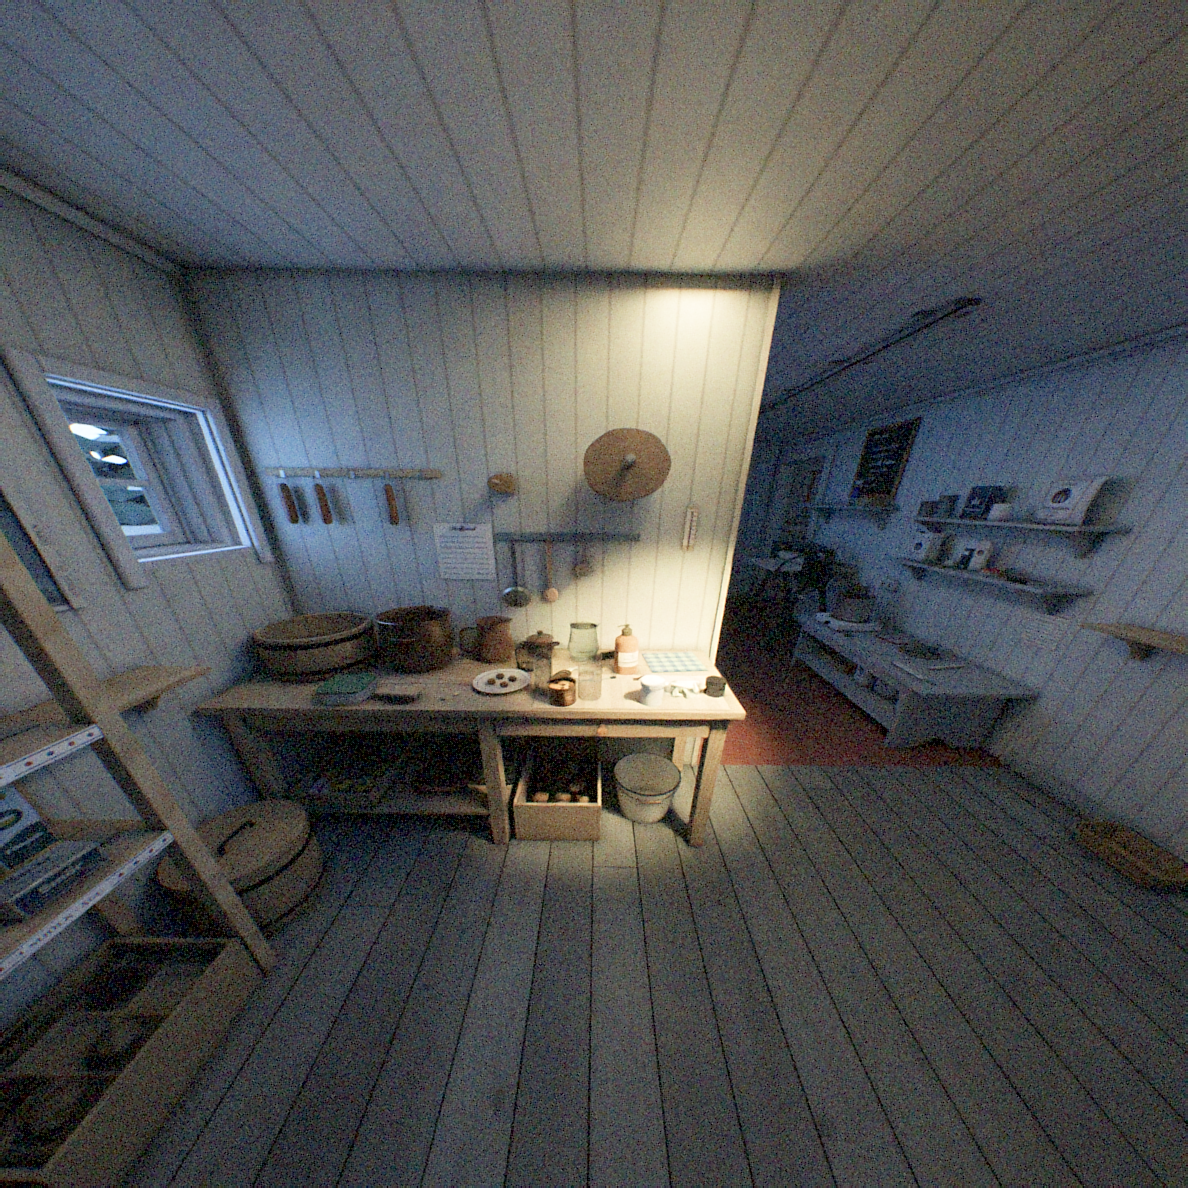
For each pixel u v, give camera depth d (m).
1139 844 1.411
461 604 1.514
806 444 3.803
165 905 1.085
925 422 2.419
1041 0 0.481
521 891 1.264
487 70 0.569
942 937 1.146
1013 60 0.547
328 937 1.126
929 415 2.391
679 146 0.688
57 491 0.852
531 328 1.133
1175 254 0.968
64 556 0.865
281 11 0.502
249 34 0.528
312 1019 0.950
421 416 1.232
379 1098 0.827
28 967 0.822
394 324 1.129
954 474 2.215
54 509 0.847
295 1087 0.841
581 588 1.484
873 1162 0.755
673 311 1.115
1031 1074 0.874
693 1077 0.863
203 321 1.127
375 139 0.682
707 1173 0.740
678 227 0.894
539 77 0.577
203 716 1.180
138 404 1.041
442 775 1.521
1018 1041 0.927
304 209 0.852
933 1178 0.738
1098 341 1.494
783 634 3.697
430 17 0.507
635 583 1.475
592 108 0.622
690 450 1.274
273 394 1.206
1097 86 0.580
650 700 1.140
